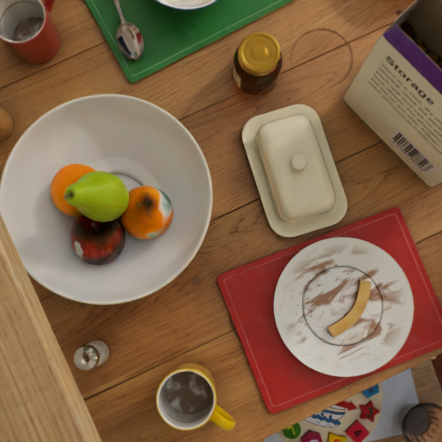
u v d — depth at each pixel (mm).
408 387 1280
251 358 985
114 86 1034
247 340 988
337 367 968
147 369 990
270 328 989
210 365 990
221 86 1034
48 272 937
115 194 885
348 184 1018
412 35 842
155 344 993
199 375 982
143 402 985
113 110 962
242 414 983
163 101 1031
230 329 995
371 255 985
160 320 997
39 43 965
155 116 950
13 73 1036
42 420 397
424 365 1285
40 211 973
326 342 980
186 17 1039
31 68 1037
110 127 981
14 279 406
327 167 1010
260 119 1014
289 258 1000
